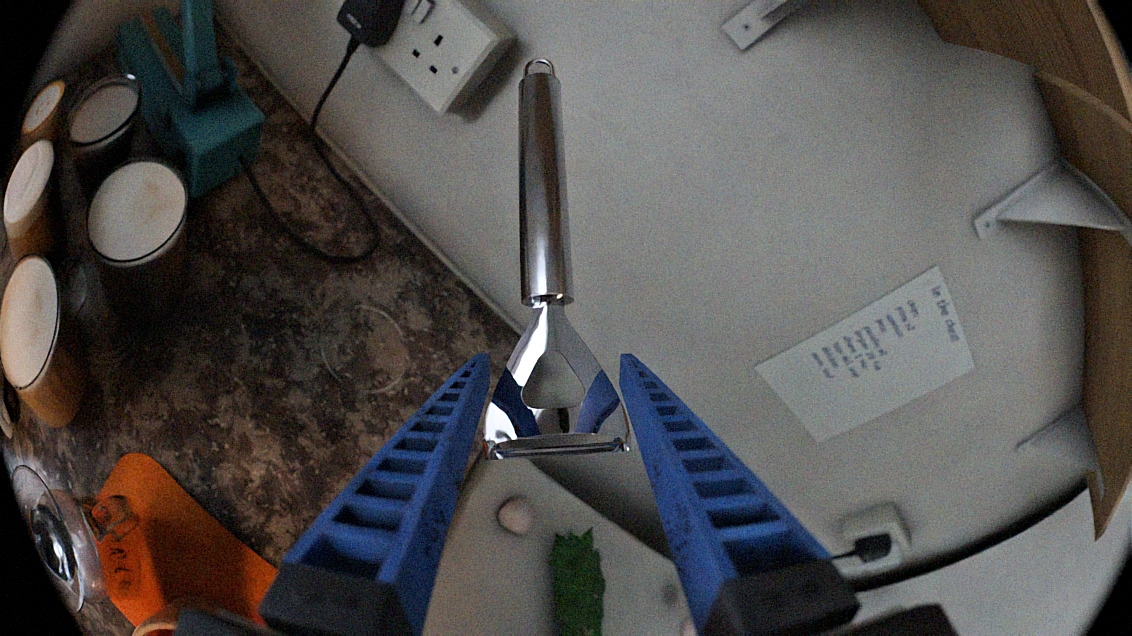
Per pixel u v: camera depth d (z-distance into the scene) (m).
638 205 0.361
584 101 0.321
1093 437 0.224
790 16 0.234
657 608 0.492
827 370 0.396
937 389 0.362
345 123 0.394
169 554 0.154
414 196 0.425
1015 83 0.178
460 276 0.458
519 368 0.161
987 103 0.203
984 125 0.214
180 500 0.181
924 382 0.363
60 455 0.103
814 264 0.339
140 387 0.190
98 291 0.177
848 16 0.218
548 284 0.156
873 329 0.353
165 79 0.230
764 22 0.238
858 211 0.300
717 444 0.100
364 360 0.343
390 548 0.062
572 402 0.540
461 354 0.418
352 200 0.402
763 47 0.255
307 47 0.347
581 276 0.422
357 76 0.357
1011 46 0.107
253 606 0.182
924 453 0.417
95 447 0.139
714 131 0.304
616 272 0.408
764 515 0.077
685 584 0.074
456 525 0.387
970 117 0.217
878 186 0.282
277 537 0.226
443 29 0.275
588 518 0.498
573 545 0.425
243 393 0.255
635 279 0.406
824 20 0.227
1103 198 0.125
